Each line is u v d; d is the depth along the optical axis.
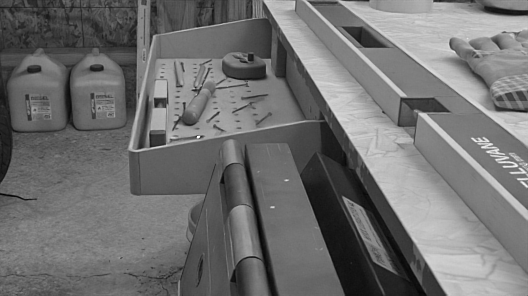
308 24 1.016
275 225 0.482
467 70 0.802
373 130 0.595
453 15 1.147
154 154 0.706
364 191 0.622
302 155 0.725
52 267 2.087
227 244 0.489
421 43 0.933
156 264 2.121
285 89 1.085
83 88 3.113
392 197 0.468
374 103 0.669
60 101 3.141
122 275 2.057
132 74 3.489
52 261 2.119
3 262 2.105
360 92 0.703
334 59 0.832
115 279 2.035
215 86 1.049
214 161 0.717
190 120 0.903
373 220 0.545
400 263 0.491
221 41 1.248
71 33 3.464
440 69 0.803
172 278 2.048
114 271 2.076
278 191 0.535
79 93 3.119
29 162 2.842
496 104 0.652
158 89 0.924
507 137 0.506
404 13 1.150
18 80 3.074
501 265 0.388
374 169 0.513
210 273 0.527
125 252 2.184
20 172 2.744
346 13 0.972
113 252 2.181
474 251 0.402
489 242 0.413
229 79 1.130
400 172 0.510
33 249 2.183
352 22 0.910
